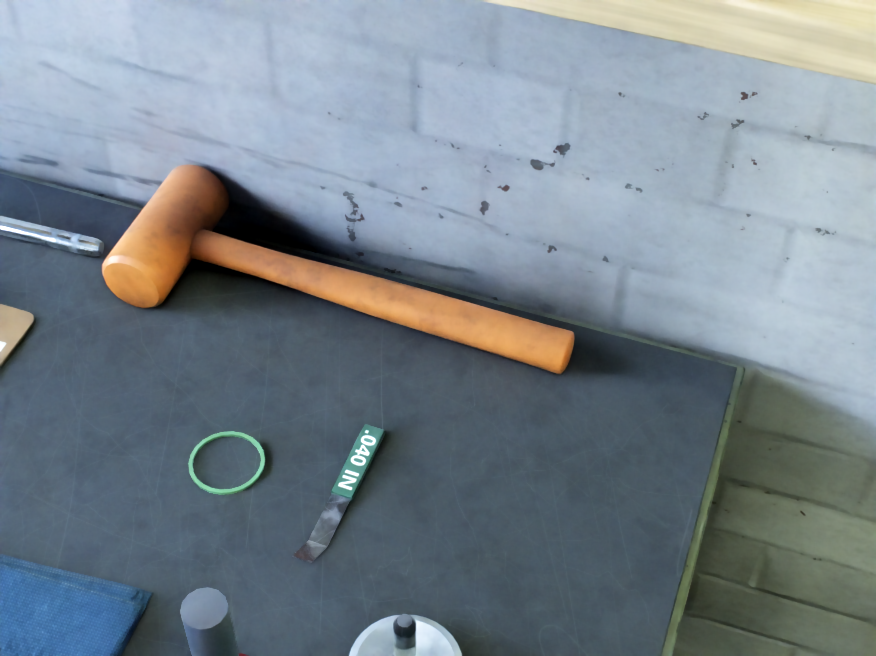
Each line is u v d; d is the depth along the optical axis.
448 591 0.775
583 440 0.852
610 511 0.815
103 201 1.004
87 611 0.753
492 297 0.959
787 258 0.837
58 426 0.855
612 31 0.762
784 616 1.118
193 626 0.618
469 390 0.880
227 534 0.800
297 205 0.961
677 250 0.865
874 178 0.771
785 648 1.152
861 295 0.838
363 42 0.831
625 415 0.867
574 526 0.807
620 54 0.771
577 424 0.861
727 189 0.815
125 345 0.904
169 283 0.910
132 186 1.010
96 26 0.902
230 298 0.935
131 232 0.914
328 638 0.753
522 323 0.887
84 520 0.806
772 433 0.959
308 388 0.880
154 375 0.886
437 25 0.802
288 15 0.836
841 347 0.876
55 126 0.991
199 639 0.625
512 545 0.797
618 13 0.464
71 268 0.954
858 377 0.890
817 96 0.745
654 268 0.883
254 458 0.840
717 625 1.163
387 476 0.831
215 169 0.964
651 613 0.766
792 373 0.909
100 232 0.980
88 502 0.815
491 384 0.884
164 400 0.871
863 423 0.920
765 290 0.863
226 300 0.934
